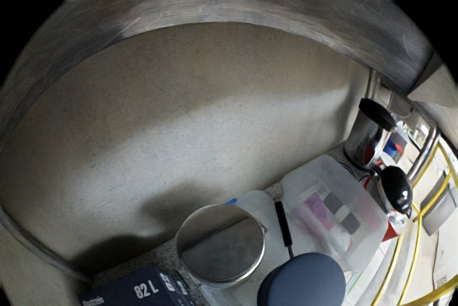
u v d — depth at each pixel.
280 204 0.454
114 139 0.272
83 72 0.130
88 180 0.282
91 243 0.398
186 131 0.369
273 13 0.159
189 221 0.339
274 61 0.333
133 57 0.179
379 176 0.514
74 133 0.197
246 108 0.414
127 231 0.476
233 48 0.263
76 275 0.312
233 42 0.251
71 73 0.110
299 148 0.735
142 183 0.395
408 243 0.624
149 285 0.267
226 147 0.480
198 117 0.360
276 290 0.251
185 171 0.456
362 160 0.720
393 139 1.248
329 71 0.449
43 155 0.153
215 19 0.163
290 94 0.454
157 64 0.218
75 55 0.077
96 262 0.470
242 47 0.269
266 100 0.427
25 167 0.111
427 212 0.596
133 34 0.122
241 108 0.405
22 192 0.117
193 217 0.345
